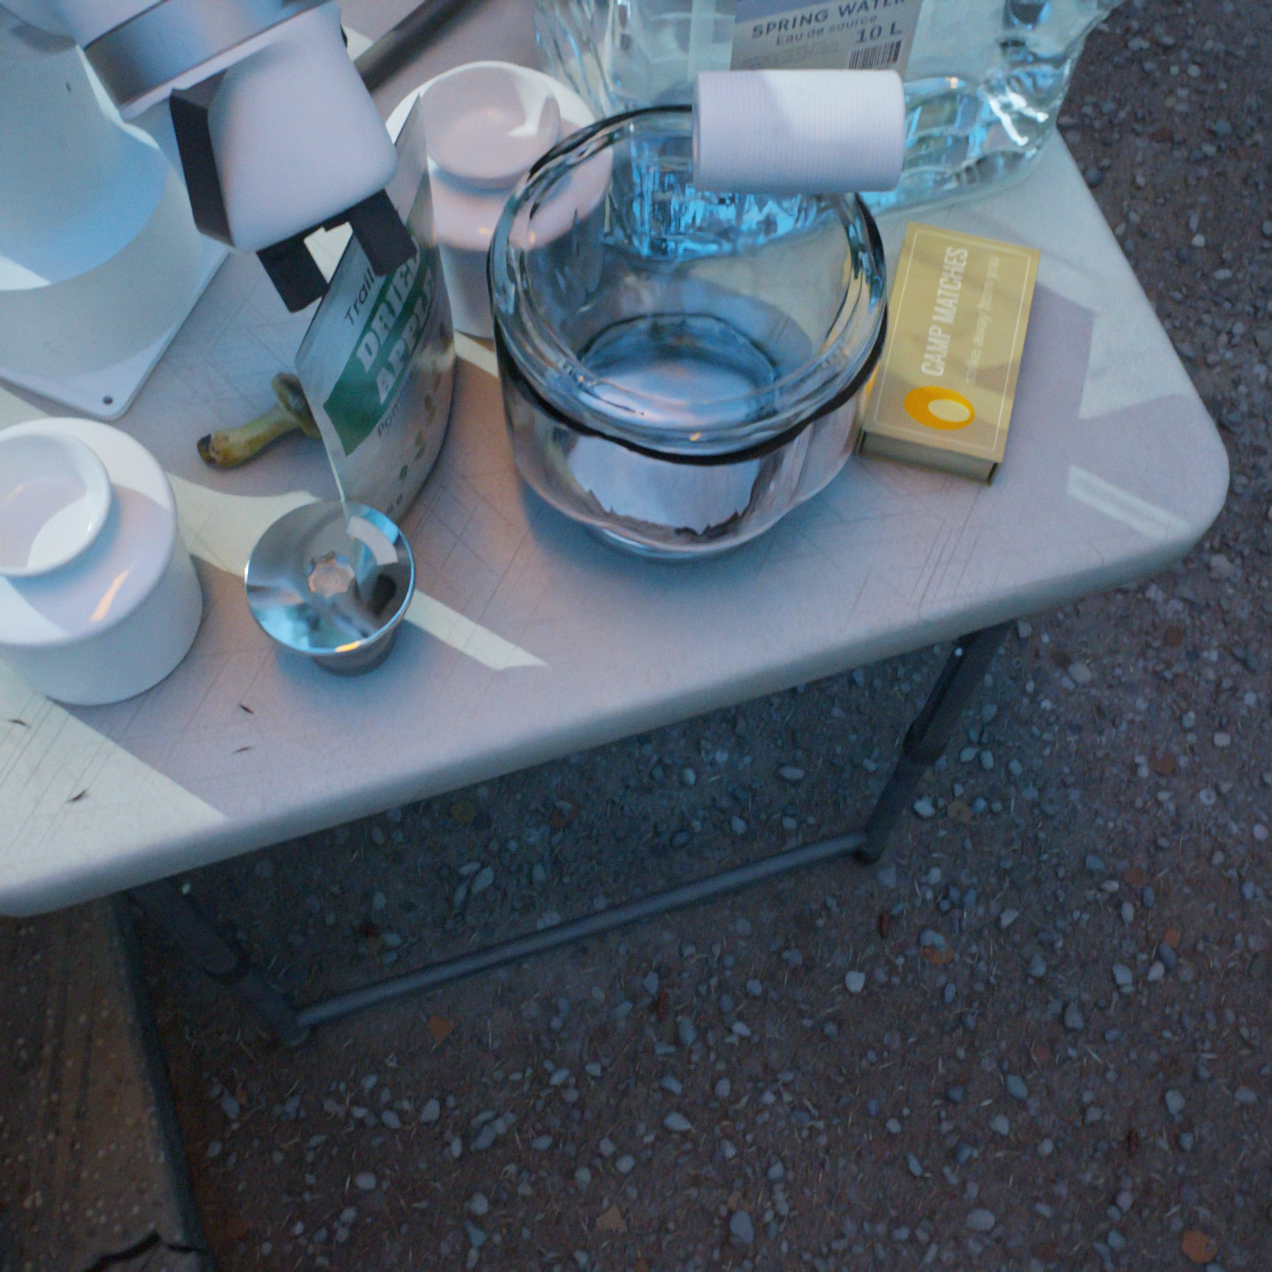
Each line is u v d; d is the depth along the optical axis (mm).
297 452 770
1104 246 832
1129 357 806
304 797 704
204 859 724
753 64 685
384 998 1365
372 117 529
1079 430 788
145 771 705
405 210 654
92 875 695
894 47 704
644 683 729
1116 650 1583
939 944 1461
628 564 752
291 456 769
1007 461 780
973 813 1514
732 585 749
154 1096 1315
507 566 750
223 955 1090
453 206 721
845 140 613
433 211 689
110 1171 1279
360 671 721
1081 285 822
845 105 611
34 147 675
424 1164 1376
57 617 638
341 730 716
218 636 731
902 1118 1403
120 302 746
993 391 767
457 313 781
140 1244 1272
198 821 698
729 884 1411
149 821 697
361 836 1487
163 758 708
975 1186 1382
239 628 733
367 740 714
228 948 1094
